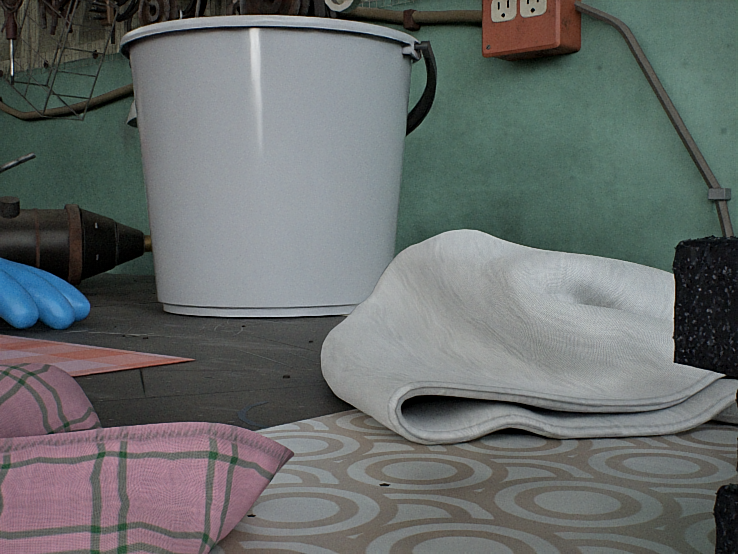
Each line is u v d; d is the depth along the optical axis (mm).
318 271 820
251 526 243
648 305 410
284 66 789
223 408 410
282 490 277
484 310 417
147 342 652
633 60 1086
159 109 828
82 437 211
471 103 1228
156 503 202
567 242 1147
